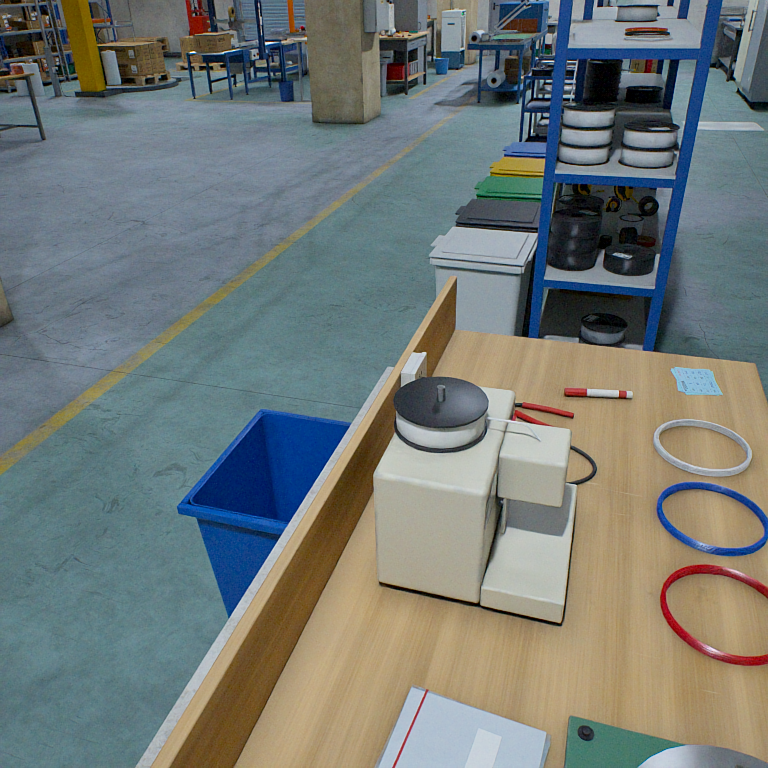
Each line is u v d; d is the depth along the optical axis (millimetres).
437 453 924
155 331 3725
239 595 1663
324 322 3773
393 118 9213
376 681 866
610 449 1276
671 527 1076
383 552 954
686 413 1374
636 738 779
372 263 4538
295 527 967
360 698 846
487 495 859
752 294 3963
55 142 8330
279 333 3668
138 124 9272
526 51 15945
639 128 2537
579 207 2918
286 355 3451
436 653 900
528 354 1603
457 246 2999
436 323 1498
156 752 688
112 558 2256
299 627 920
